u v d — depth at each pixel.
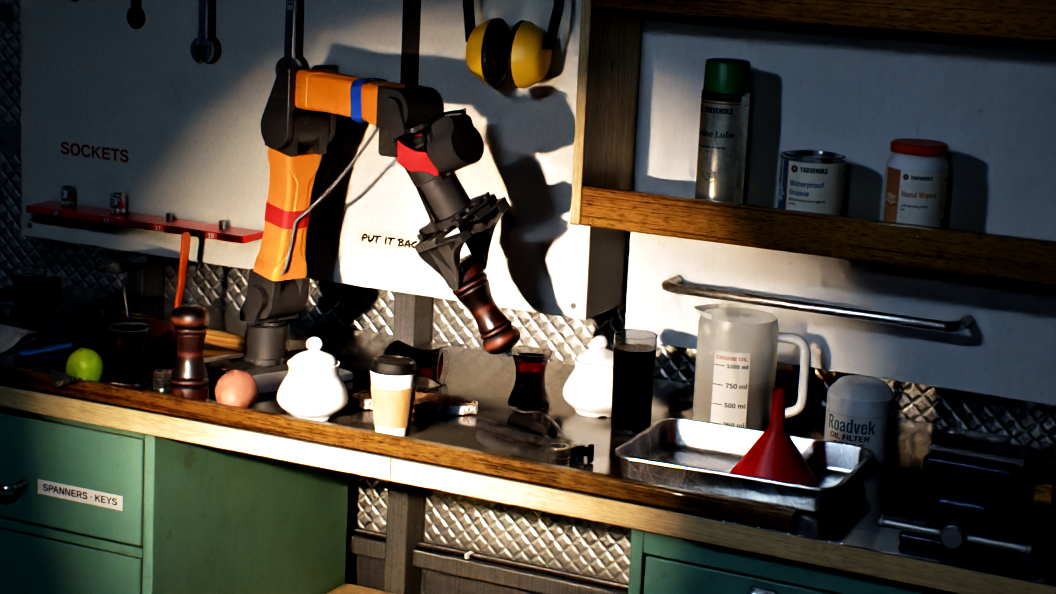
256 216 3.373
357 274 3.306
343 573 3.560
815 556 2.574
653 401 3.170
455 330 3.462
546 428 2.985
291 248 3.134
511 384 3.231
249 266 3.394
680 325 3.082
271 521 3.332
